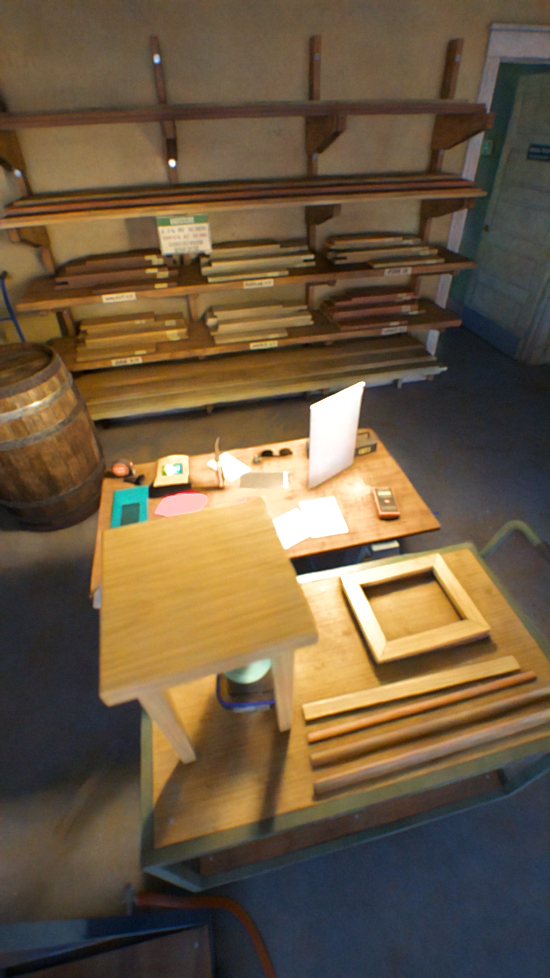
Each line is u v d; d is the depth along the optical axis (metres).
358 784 0.825
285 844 1.186
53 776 1.511
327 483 1.577
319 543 1.359
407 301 2.878
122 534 0.731
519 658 1.007
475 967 1.131
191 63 2.089
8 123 1.791
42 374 1.956
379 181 2.357
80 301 2.195
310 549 1.341
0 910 1.239
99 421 3.264
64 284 2.301
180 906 1.163
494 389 3.536
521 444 2.949
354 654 1.028
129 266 2.410
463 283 4.655
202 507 1.495
